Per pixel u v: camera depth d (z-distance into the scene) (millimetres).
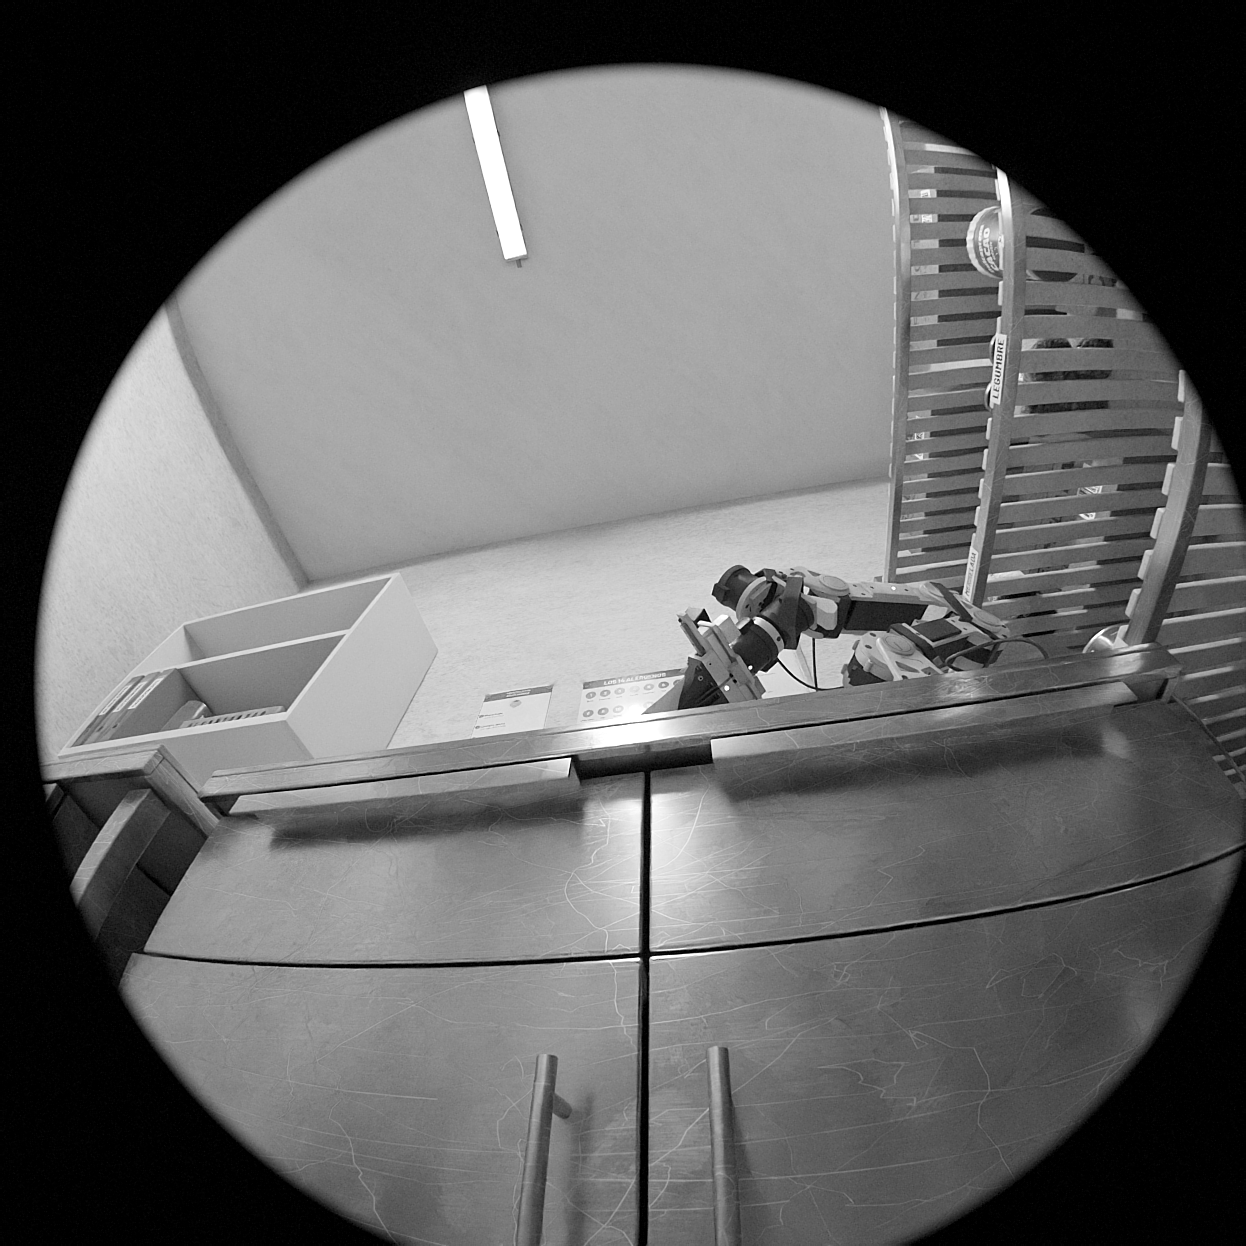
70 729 1362
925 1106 255
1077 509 859
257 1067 323
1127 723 420
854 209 1701
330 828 500
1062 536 891
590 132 1561
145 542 1720
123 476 1616
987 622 728
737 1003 320
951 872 358
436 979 364
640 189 1683
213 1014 358
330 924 413
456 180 1642
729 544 2035
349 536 2497
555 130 1552
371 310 1905
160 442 1786
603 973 350
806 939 347
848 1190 232
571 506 2419
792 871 384
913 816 399
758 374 2076
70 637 1391
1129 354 692
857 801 420
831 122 1512
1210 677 610
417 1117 292
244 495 2241
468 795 498
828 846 394
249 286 1800
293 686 1485
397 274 1831
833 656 1395
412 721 1511
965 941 319
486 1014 339
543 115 1515
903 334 1029
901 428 1149
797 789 440
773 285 1875
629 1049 309
